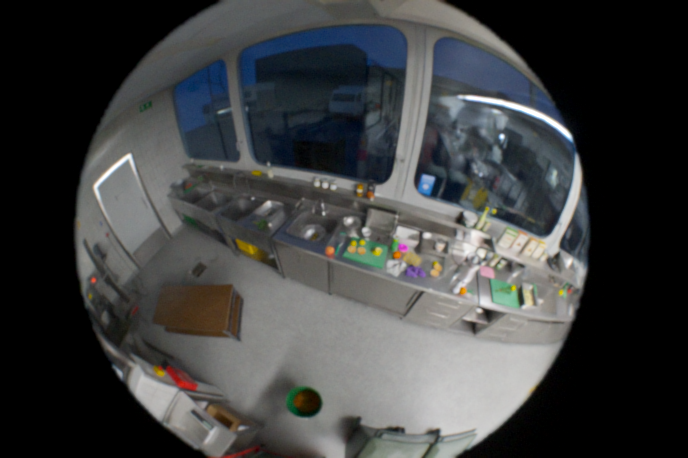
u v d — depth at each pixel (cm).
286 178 227.0
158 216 282.9
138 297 193.4
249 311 225.9
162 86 156.2
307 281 235.4
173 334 182.0
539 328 113.1
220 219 231.2
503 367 138.3
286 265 231.1
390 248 188.0
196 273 279.8
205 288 199.3
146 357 85.4
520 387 93.0
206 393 107.1
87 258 108.6
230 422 103.3
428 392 145.1
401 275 165.4
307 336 205.4
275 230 210.3
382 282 182.4
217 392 129.0
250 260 290.8
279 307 233.1
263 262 263.6
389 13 69.5
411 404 137.7
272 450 93.8
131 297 183.3
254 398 143.8
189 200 295.3
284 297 244.4
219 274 267.4
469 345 178.9
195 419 59.5
